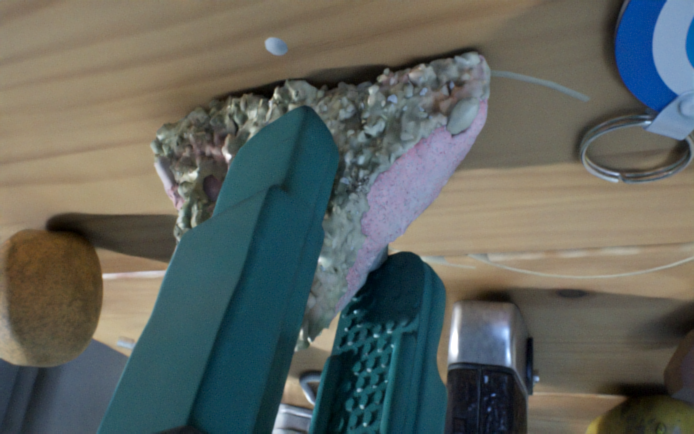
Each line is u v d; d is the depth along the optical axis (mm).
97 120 208
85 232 286
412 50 158
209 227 132
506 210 212
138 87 189
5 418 1086
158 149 187
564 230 217
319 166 137
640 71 145
